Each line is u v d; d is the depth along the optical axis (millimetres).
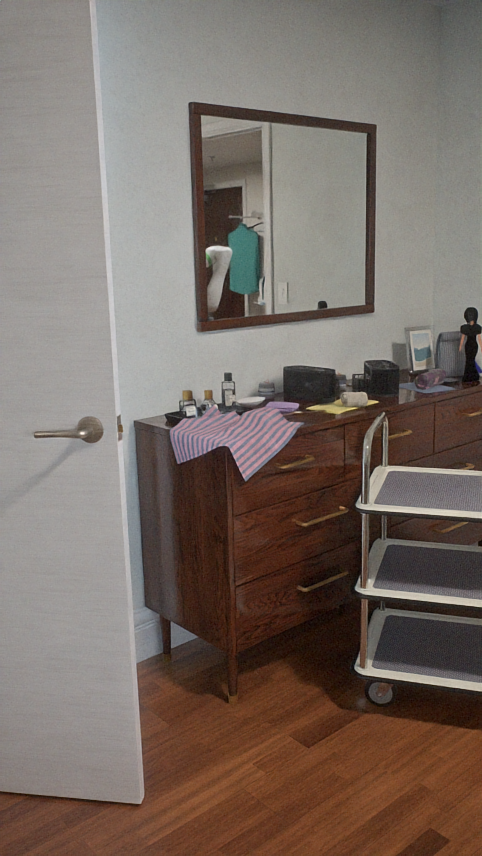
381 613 2691
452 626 2597
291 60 2775
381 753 2195
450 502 2241
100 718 1964
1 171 1689
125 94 2366
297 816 1960
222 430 2309
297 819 1950
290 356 2999
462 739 2247
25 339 1767
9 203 1702
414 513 2162
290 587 2470
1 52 1632
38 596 1913
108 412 1775
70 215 1687
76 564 1876
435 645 2477
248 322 2795
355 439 2568
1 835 1922
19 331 1765
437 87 3330
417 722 2332
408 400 2738
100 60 2296
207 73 2550
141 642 2712
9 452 1837
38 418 1806
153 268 2529
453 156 3338
